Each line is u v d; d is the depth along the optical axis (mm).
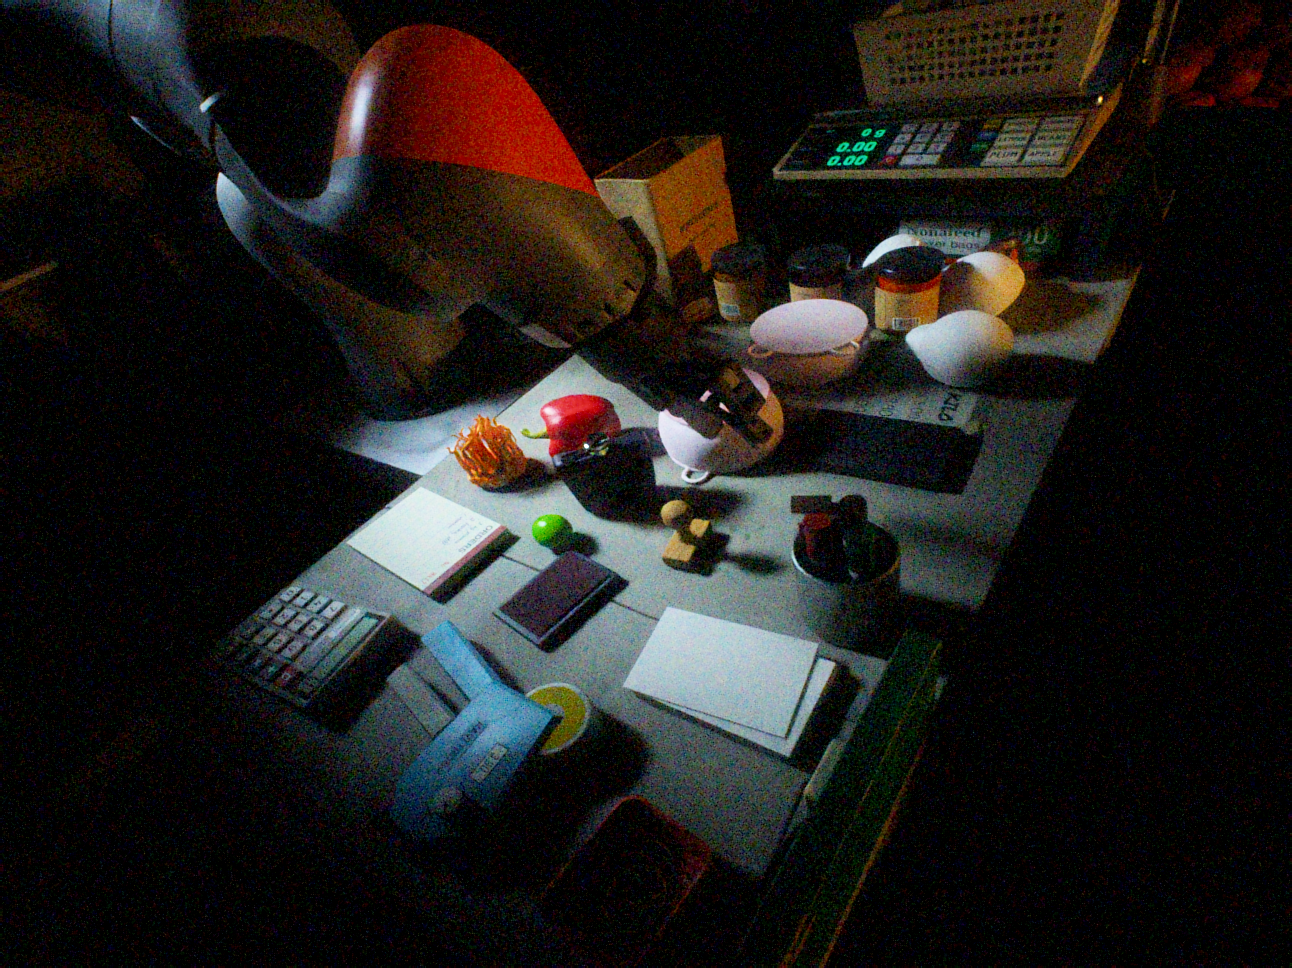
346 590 695
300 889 386
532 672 569
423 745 538
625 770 487
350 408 1132
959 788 1190
